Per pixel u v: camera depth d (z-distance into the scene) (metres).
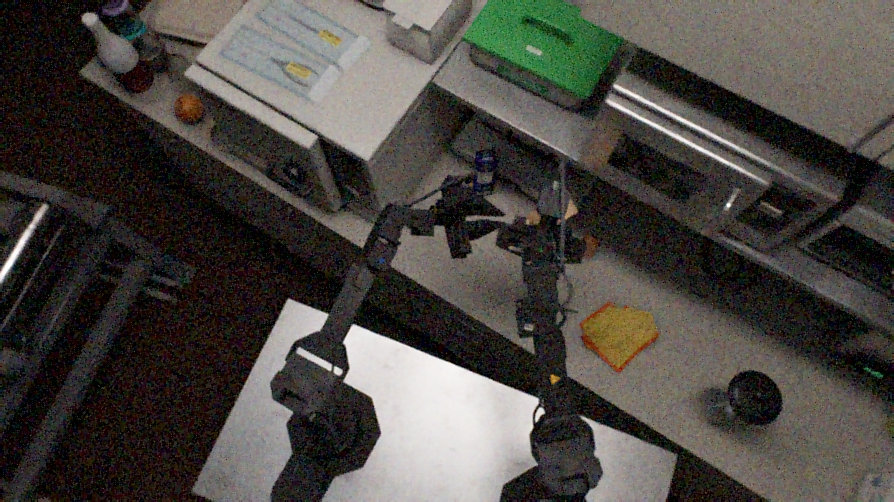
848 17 0.643
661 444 1.533
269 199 1.757
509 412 1.400
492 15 1.132
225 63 1.241
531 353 1.405
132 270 2.179
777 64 0.738
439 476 1.355
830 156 0.872
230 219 2.494
